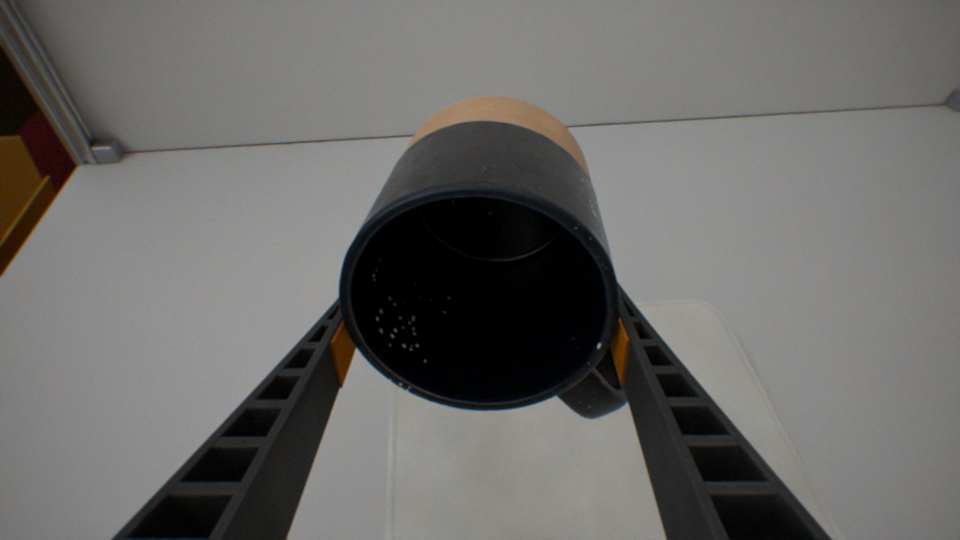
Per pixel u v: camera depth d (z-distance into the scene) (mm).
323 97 527
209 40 474
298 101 526
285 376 139
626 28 523
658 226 473
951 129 607
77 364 357
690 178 527
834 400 351
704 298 413
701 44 547
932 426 339
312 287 412
